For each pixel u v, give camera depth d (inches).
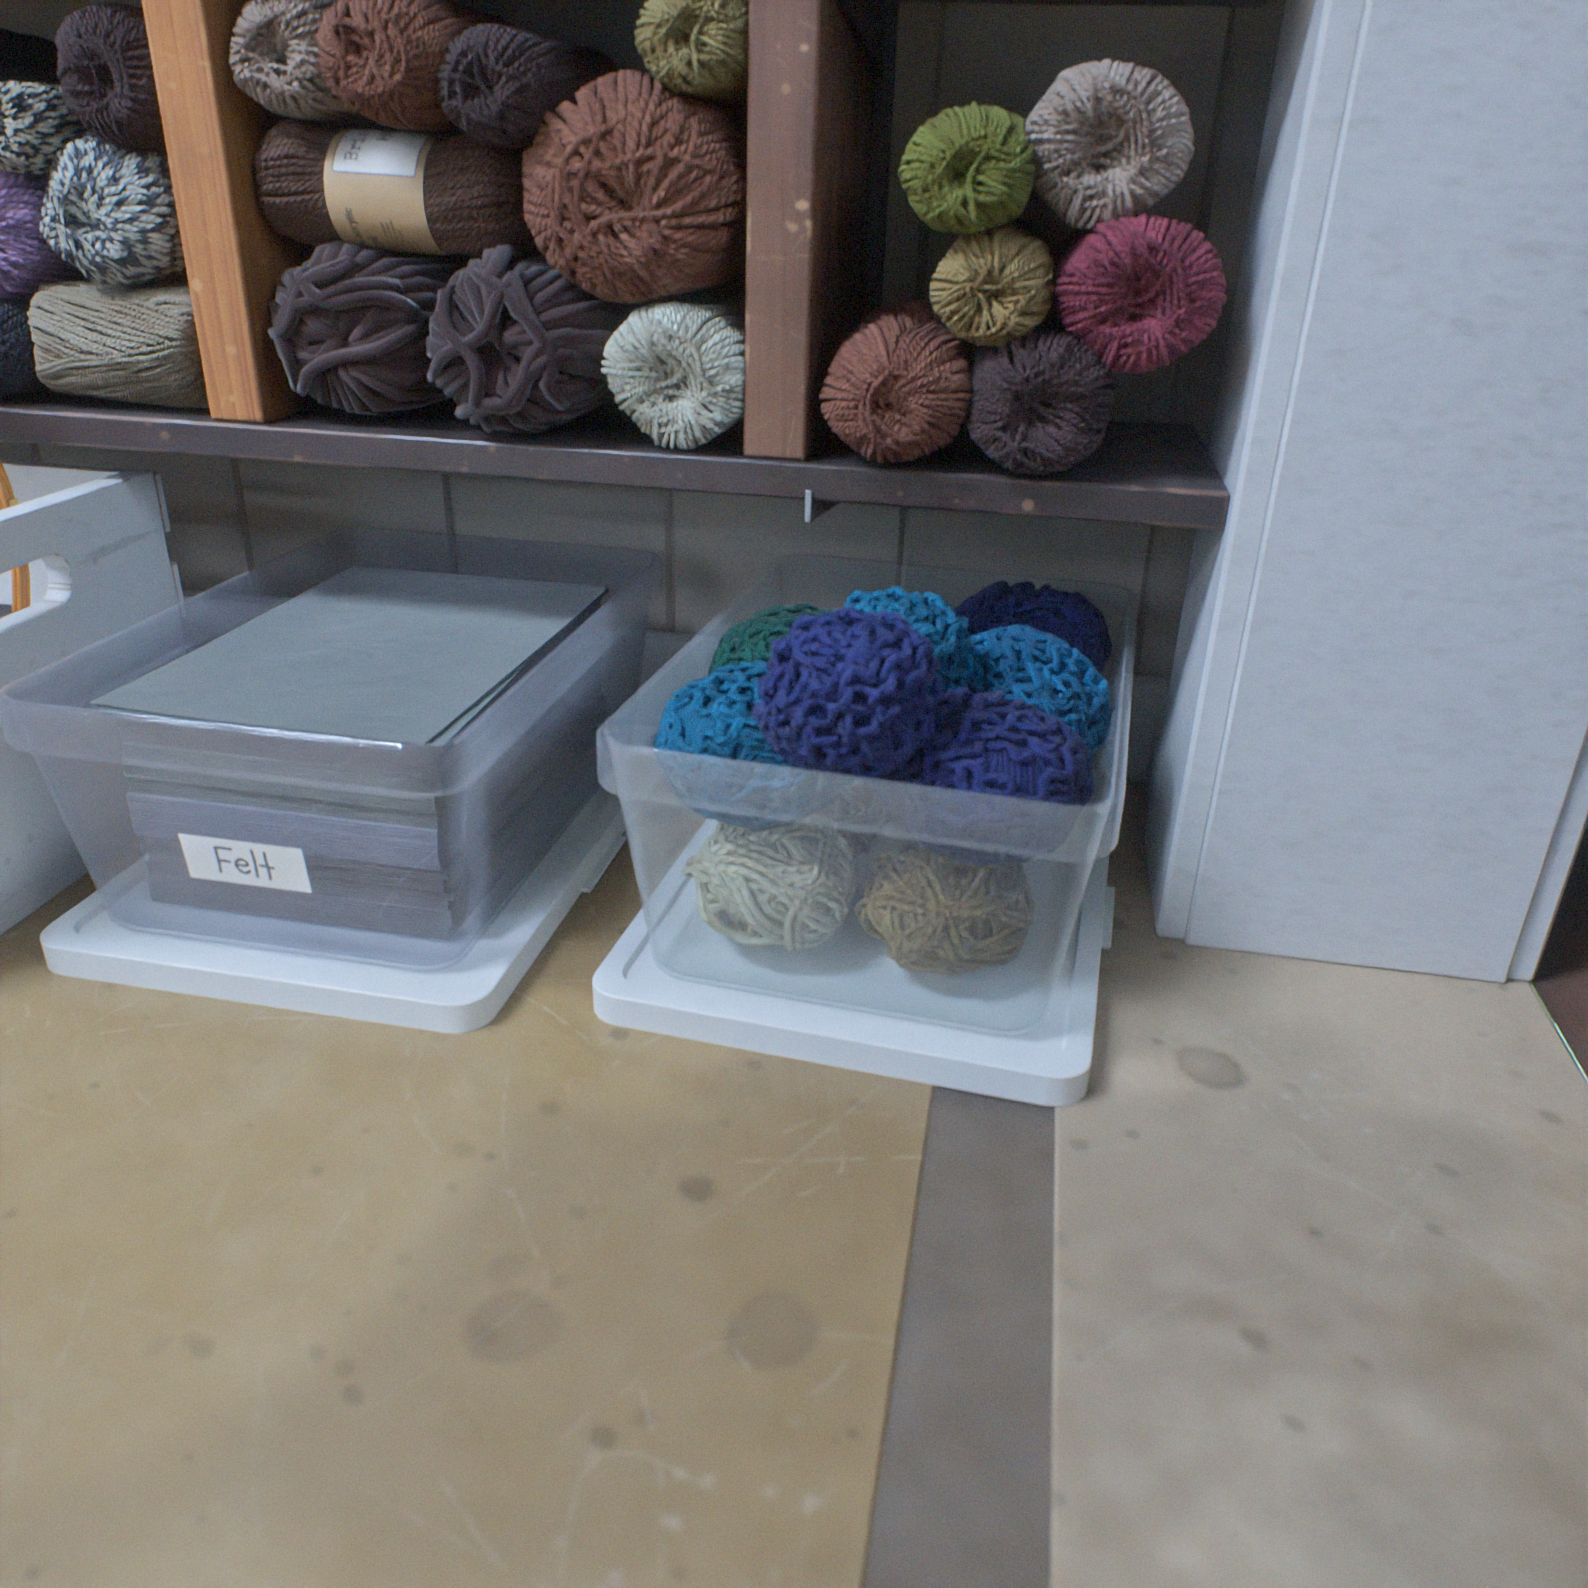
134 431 32.60
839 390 28.79
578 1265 22.48
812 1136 25.67
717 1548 17.94
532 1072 27.21
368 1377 20.29
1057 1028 28.12
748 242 28.09
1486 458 26.39
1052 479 29.06
